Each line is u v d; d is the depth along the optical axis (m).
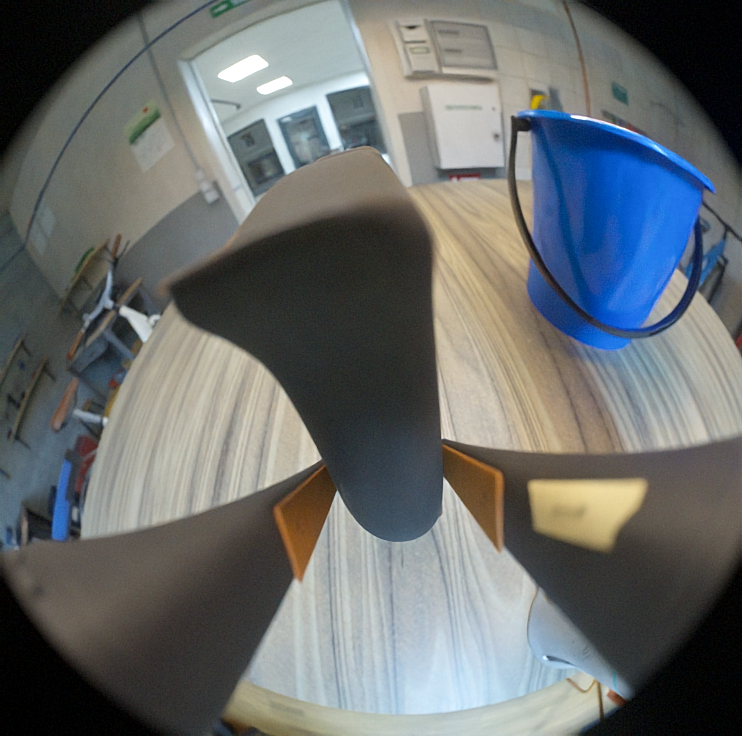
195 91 0.492
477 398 0.250
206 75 1.067
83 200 0.614
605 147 0.076
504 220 0.489
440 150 0.848
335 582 0.169
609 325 0.190
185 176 0.869
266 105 3.302
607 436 0.174
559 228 0.187
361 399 0.050
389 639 0.124
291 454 0.263
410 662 0.104
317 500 0.061
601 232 0.140
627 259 0.132
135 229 1.002
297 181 0.052
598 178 0.105
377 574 0.169
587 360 0.232
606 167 0.090
